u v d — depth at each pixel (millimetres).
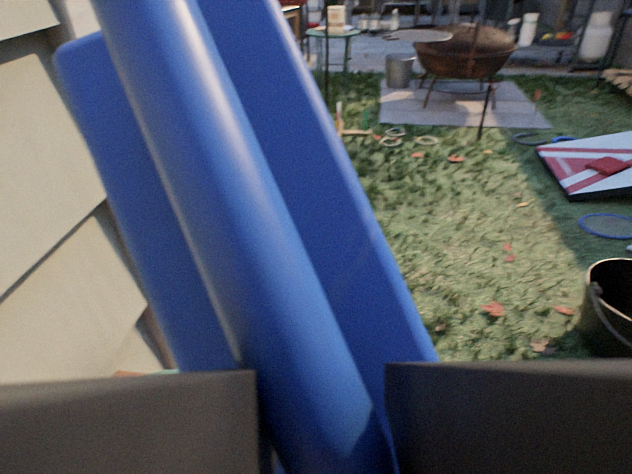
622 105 3379
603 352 1340
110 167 105
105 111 106
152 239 104
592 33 4042
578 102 3433
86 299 309
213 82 71
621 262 1433
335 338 70
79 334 301
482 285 1674
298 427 64
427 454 56
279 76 109
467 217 2079
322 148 107
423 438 58
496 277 1711
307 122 108
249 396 58
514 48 3136
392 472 73
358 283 105
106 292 331
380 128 3009
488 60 3044
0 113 230
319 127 108
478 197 2236
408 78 3823
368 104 3522
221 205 66
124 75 73
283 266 67
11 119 237
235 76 108
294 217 106
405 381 69
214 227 67
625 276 1448
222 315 70
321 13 7155
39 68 257
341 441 64
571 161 2398
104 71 107
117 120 106
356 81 4075
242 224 66
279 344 64
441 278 1714
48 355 274
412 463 66
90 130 106
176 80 68
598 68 4308
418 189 2320
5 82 234
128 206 105
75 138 285
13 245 236
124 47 70
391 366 83
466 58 3023
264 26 109
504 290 1647
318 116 108
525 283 1678
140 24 69
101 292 325
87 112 106
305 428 63
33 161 251
